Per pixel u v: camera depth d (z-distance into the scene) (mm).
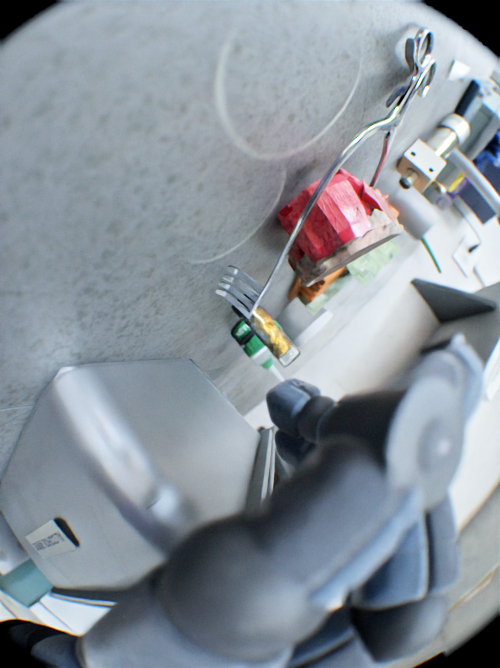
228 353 358
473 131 154
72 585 60
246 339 228
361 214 79
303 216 79
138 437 75
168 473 71
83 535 59
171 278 87
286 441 76
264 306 262
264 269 157
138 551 54
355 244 78
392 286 524
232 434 141
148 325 103
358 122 66
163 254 71
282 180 79
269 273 173
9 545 84
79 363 81
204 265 97
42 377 66
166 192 51
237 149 52
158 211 54
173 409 110
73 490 61
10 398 56
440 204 419
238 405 521
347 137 74
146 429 81
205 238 81
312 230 89
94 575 57
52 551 61
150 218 54
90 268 52
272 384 514
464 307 369
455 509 412
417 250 519
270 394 72
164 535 55
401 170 155
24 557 88
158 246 66
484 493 388
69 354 71
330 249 88
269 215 98
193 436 105
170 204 55
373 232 78
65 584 61
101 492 58
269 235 116
